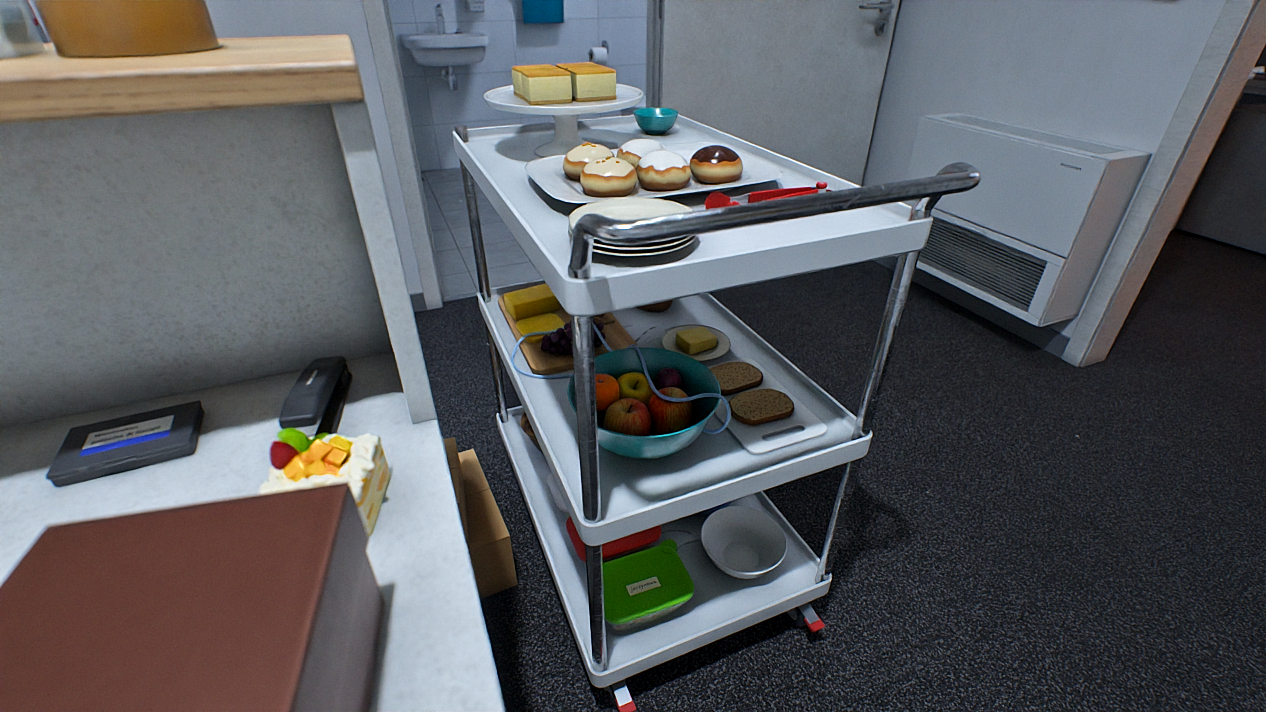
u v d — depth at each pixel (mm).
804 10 2234
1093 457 1651
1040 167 1825
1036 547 1391
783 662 1158
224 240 604
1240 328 2257
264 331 664
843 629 1217
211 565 322
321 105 579
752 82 2331
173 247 590
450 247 2949
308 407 558
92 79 381
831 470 1609
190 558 326
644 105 3733
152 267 592
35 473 554
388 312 544
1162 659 1162
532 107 959
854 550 1384
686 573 1101
